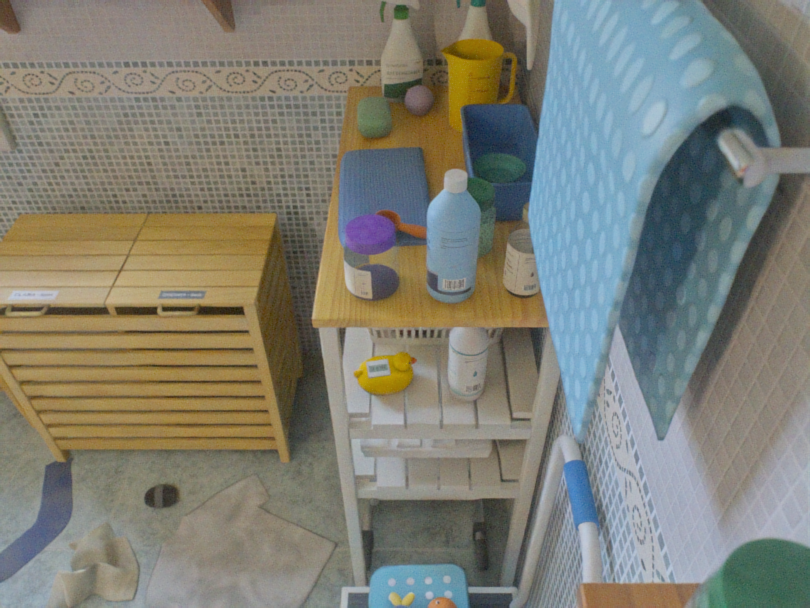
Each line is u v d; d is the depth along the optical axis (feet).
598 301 1.718
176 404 5.931
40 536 5.960
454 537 5.927
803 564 1.170
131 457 6.579
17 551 5.859
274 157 5.798
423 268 3.655
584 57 1.812
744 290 1.708
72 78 5.321
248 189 6.026
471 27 4.732
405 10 4.674
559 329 2.176
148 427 6.180
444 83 5.326
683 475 2.099
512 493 4.552
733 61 1.275
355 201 4.072
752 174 1.178
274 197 6.083
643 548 2.467
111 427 6.184
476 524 5.803
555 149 2.209
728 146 1.223
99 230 5.741
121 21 5.012
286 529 5.986
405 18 4.707
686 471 2.075
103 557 5.648
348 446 4.166
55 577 5.542
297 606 5.479
